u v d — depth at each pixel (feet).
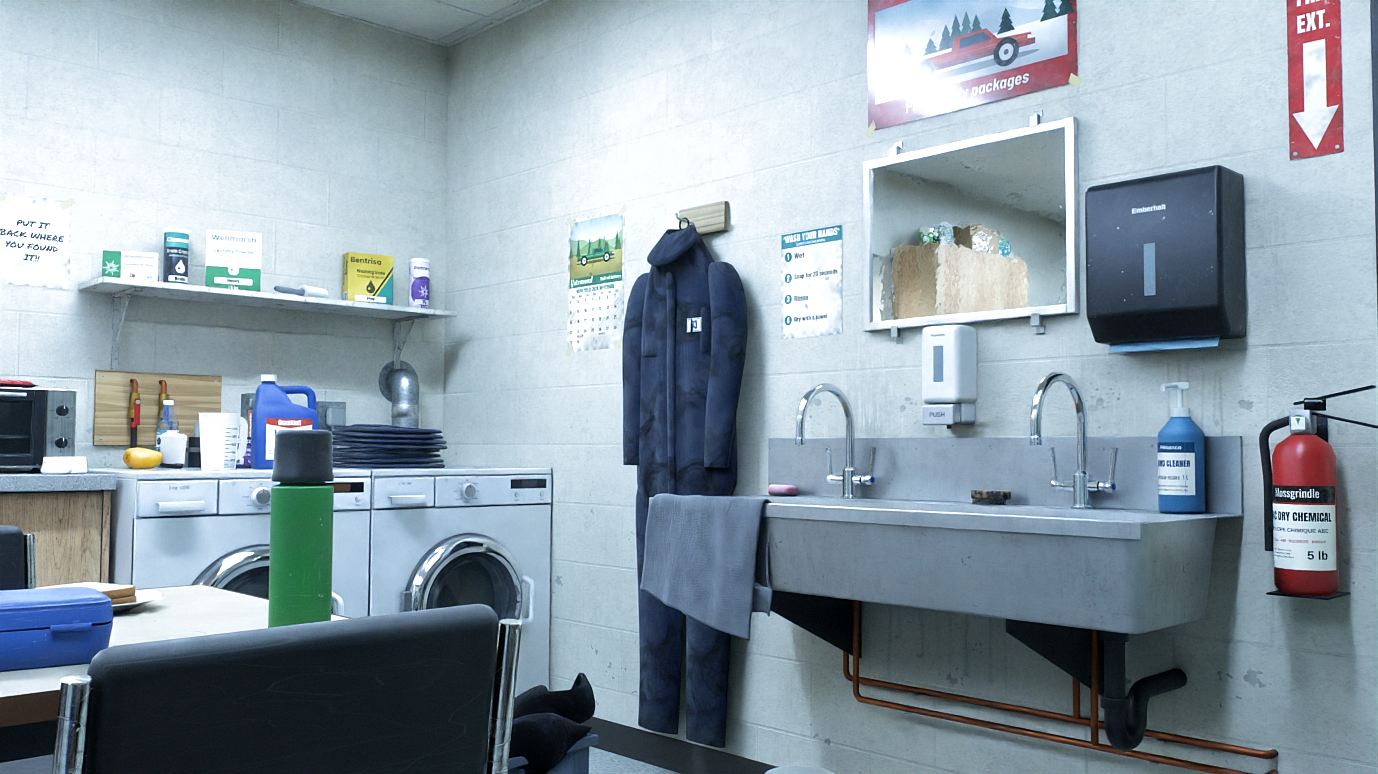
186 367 12.711
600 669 12.468
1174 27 8.156
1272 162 7.645
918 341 9.634
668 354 11.301
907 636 9.607
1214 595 7.815
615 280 12.508
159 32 12.621
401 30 14.603
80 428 11.948
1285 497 7.118
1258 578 7.614
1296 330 7.500
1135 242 7.861
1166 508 7.724
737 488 11.085
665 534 9.496
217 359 12.950
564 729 8.663
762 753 10.729
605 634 12.429
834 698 10.139
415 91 14.810
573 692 8.944
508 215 14.039
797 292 10.612
